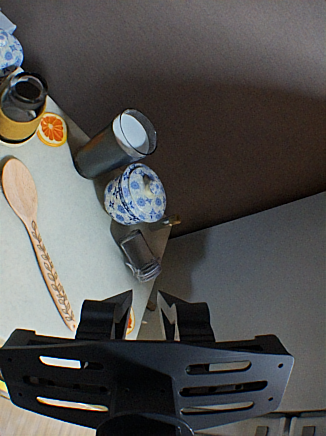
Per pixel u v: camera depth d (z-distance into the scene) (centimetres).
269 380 13.5
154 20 60.7
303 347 55.8
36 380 13.9
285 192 89.8
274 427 46.8
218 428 54.0
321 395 45.6
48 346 12.5
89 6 60.1
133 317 56.2
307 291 64.4
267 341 14.9
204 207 104.0
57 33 67.1
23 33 67.9
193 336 15.5
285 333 61.1
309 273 67.1
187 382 13.1
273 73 63.7
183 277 96.1
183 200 104.0
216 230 100.9
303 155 78.2
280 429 45.6
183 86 72.9
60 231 50.2
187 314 16.9
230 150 84.1
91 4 59.6
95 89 79.1
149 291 62.4
